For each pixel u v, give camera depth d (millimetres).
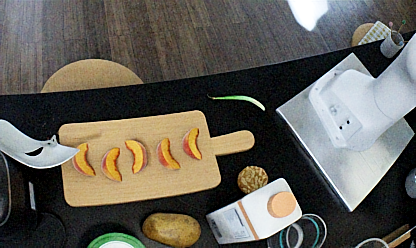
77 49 1832
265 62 1877
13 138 567
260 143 632
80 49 1835
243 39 1979
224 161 603
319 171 584
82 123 618
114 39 1902
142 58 1834
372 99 544
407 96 453
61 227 485
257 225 343
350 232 477
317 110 667
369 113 548
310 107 677
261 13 2134
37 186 534
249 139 620
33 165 478
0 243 439
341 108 613
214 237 493
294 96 712
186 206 536
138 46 1885
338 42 2019
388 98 498
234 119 668
